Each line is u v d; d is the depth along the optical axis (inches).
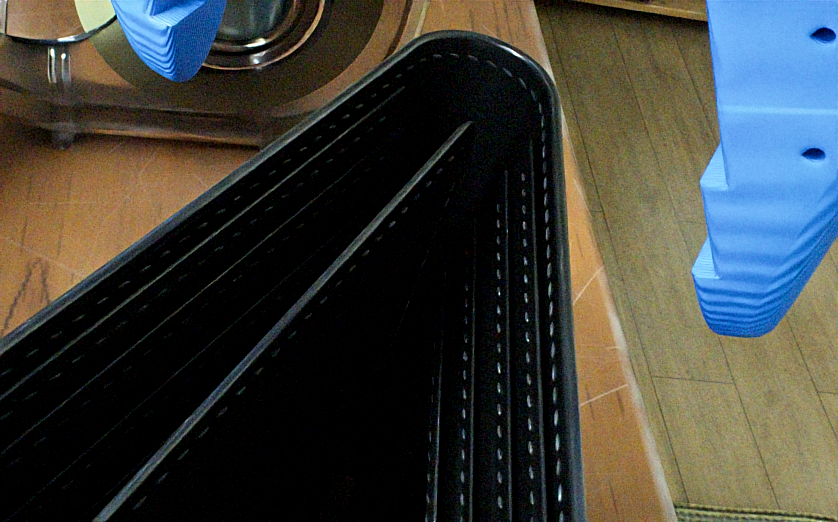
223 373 5.11
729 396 57.39
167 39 4.63
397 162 6.00
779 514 52.84
